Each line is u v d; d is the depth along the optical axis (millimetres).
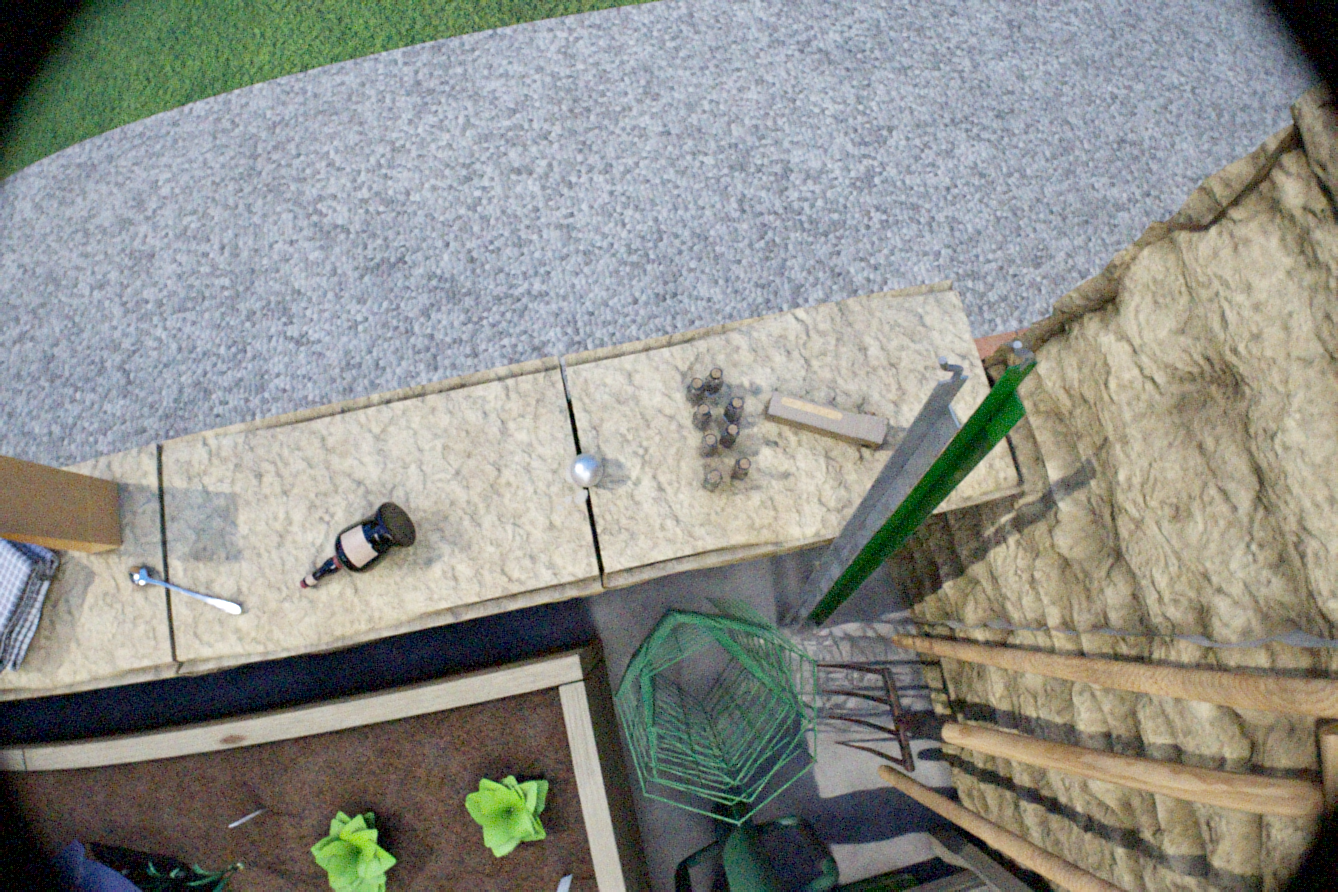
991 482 858
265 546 815
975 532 1061
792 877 1285
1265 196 447
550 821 972
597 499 840
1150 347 604
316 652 1097
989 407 548
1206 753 606
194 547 811
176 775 960
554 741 998
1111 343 658
